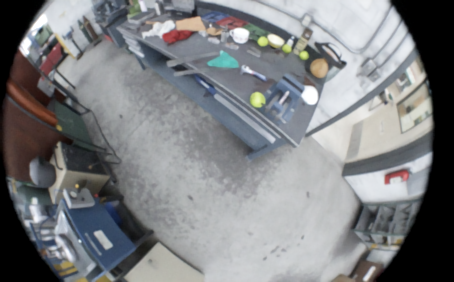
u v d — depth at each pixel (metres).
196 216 1.170
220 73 0.653
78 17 1.297
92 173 0.838
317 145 1.450
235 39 0.733
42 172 0.319
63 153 0.579
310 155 1.405
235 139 1.453
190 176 1.308
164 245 1.025
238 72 0.660
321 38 0.576
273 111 0.494
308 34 0.567
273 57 0.724
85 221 0.455
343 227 1.016
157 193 1.229
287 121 0.564
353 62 0.493
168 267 0.717
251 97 0.553
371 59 0.337
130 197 1.187
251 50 0.735
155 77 1.732
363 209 0.984
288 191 1.265
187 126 1.488
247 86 0.629
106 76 1.783
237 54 0.713
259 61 0.700
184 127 1.483
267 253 1.011
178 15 0.896
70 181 0.583
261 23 0.809
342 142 1.474
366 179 0.901
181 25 0.838
